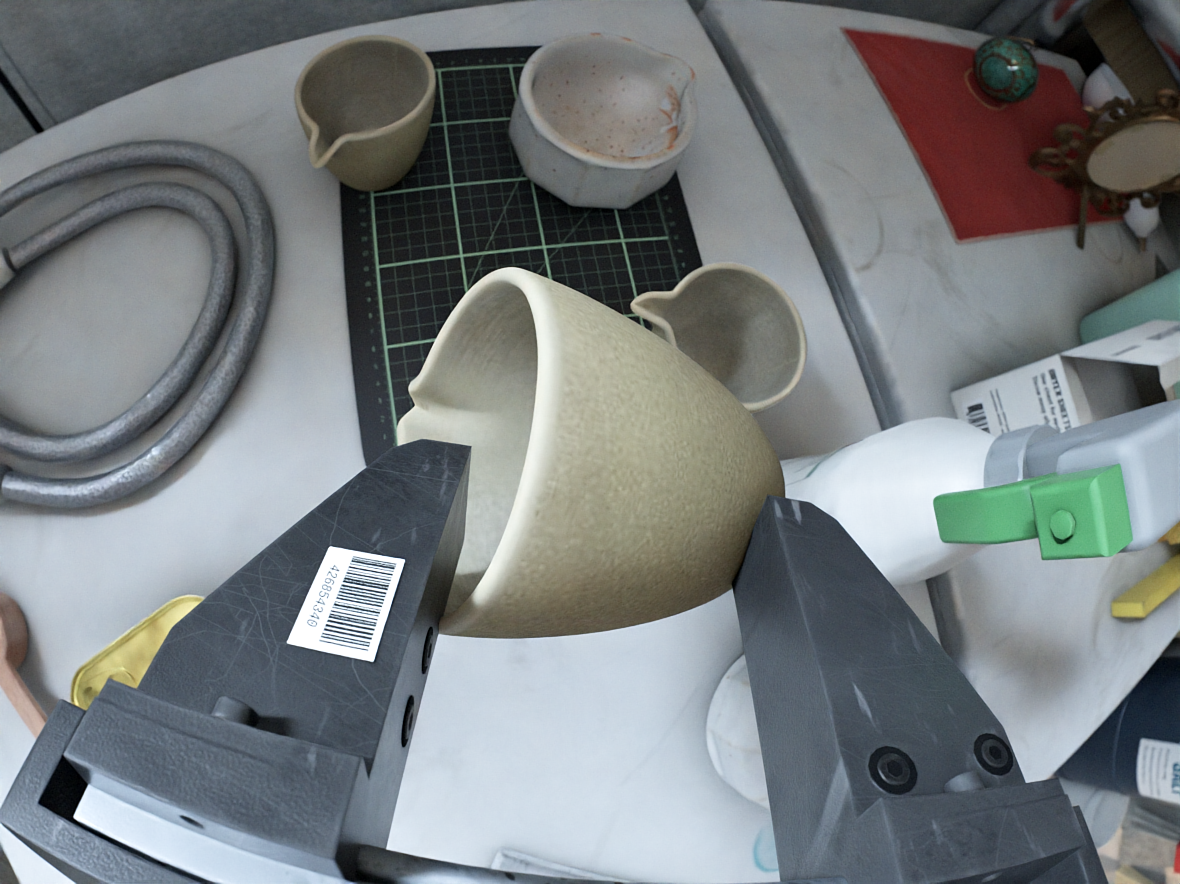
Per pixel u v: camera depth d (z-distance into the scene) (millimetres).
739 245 403
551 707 323
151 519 289
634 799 322
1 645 241
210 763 51
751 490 129
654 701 336
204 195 313
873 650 93
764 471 135
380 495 104
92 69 382
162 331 307
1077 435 135
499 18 398
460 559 150
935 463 190
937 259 448
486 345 152
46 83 360
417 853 288
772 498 126
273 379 320
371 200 348
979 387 394
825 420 393
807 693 90
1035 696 401
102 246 304
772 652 107
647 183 344
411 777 298
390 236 347
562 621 112
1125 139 409
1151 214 513
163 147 308
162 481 294
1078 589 431
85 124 311
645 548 109
